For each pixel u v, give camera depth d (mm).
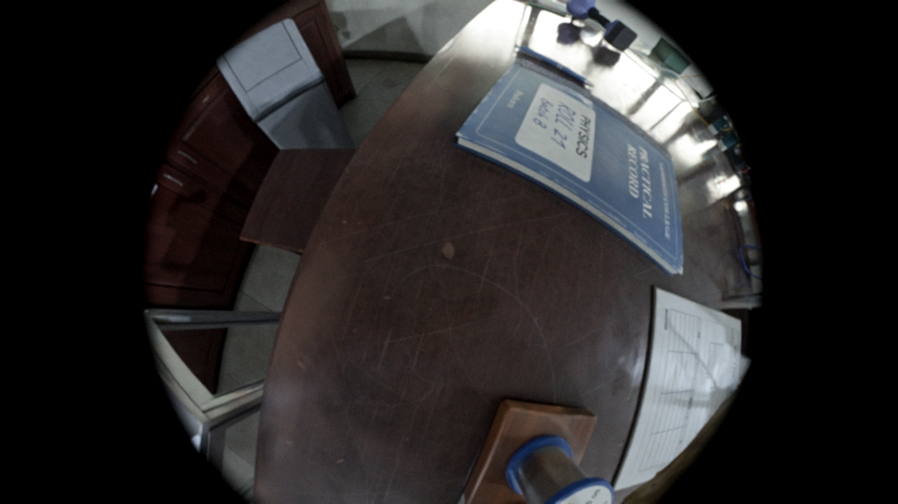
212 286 678
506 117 151
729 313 147
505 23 247
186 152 390
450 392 114
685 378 121
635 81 250
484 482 87
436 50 1309
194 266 560
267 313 583
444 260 132
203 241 587
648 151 168
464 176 147
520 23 256
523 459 89
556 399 116
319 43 711
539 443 91
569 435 96
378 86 1336
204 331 641
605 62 251
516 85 166
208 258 632
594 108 173
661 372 121
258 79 400
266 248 978
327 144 828
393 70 1407
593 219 149
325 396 106
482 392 115
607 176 147
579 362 123
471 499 84
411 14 998
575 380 120
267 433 93
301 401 103
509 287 131
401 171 145
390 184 141
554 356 123
